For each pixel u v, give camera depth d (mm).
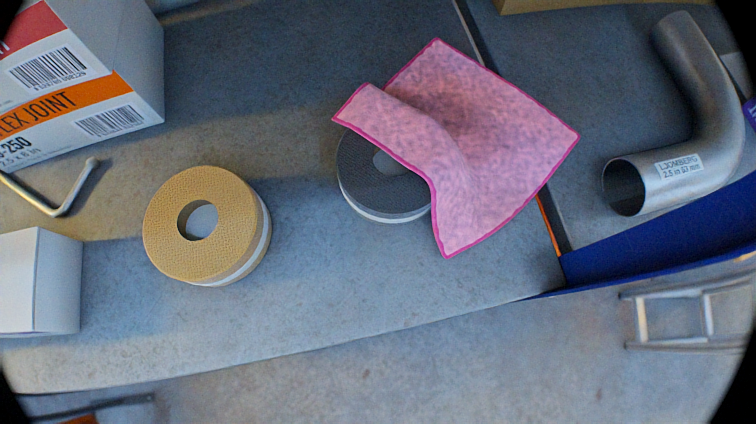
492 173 373
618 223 356
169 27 455
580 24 445
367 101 348
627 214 344
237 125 401
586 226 356
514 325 1719
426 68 418
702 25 453
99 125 373
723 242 166
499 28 442
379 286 341
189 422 1592
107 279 346
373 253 351
